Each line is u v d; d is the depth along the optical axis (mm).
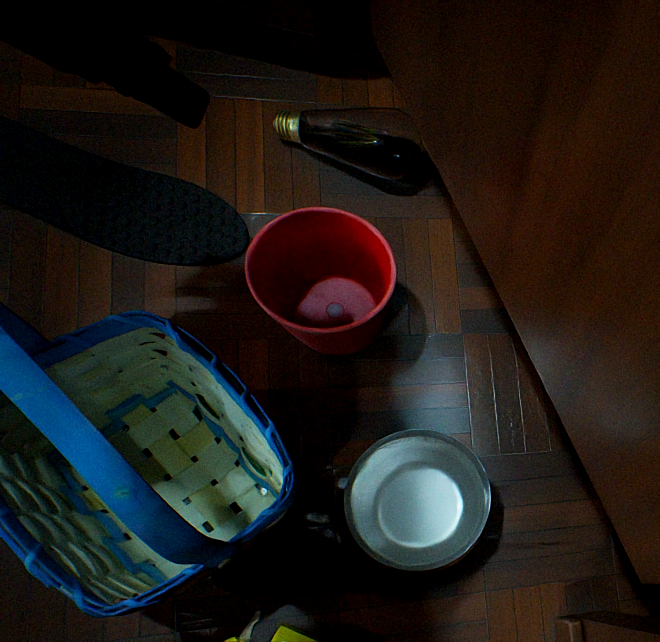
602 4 222
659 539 386
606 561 607
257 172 605
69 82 580
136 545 502
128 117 586
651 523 387
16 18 270
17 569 491
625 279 289
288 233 520
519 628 573
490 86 335
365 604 546
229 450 536
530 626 576
